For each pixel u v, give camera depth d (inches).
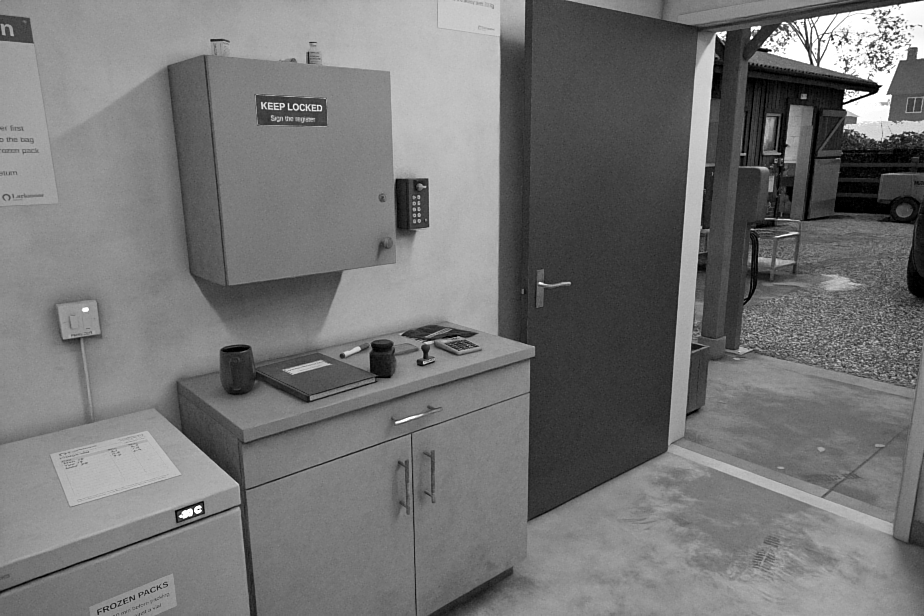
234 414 63.85
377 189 74.22
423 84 88.68
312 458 66.73
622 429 122.47
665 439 133.07
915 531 102.41
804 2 101.99
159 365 72.31
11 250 61.71
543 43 92.59
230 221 63.89
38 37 60.29
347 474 69.96
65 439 63.36
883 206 617.98
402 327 93.49
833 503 114.64
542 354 104.19
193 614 53.83
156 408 72.91
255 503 63.38
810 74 471.13
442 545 81.39
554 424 109.24
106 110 64.79
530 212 96.85
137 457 59.30
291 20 75.32
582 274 107.07
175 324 72.67
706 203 334.91
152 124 67.69
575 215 103.40
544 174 97.33
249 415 63.57
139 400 71.57
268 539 65.02
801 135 554.65
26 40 59.70
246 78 62.54
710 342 192.54
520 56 99.31
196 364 74.98
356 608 74.02
